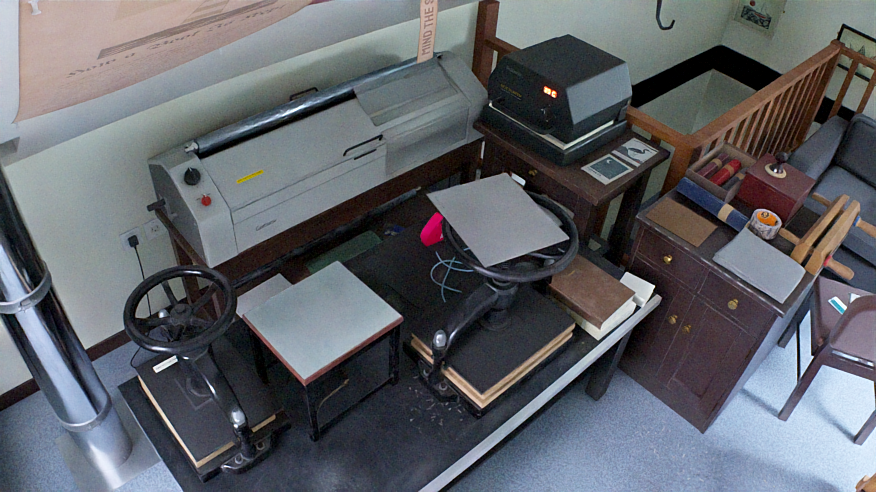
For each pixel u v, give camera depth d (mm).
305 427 1769
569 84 2282
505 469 2342
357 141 2321
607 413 2548
